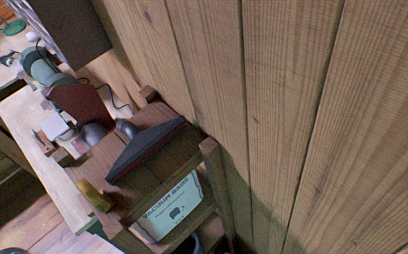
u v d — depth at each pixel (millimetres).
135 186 779
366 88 321
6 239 2048
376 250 524
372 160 386
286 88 427
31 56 1547
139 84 1053
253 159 690
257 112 536
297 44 357
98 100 1291
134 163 770
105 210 714
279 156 579
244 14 395
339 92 355
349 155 415
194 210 1096
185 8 498
